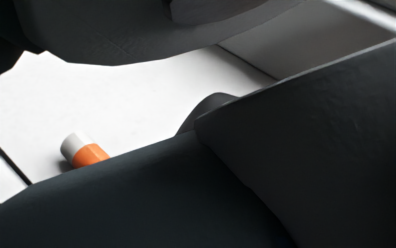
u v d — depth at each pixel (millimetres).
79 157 166
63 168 176
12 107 201
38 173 172
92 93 218
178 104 221
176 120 211
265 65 251
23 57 234
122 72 236
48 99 209
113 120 204
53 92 214
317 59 224
